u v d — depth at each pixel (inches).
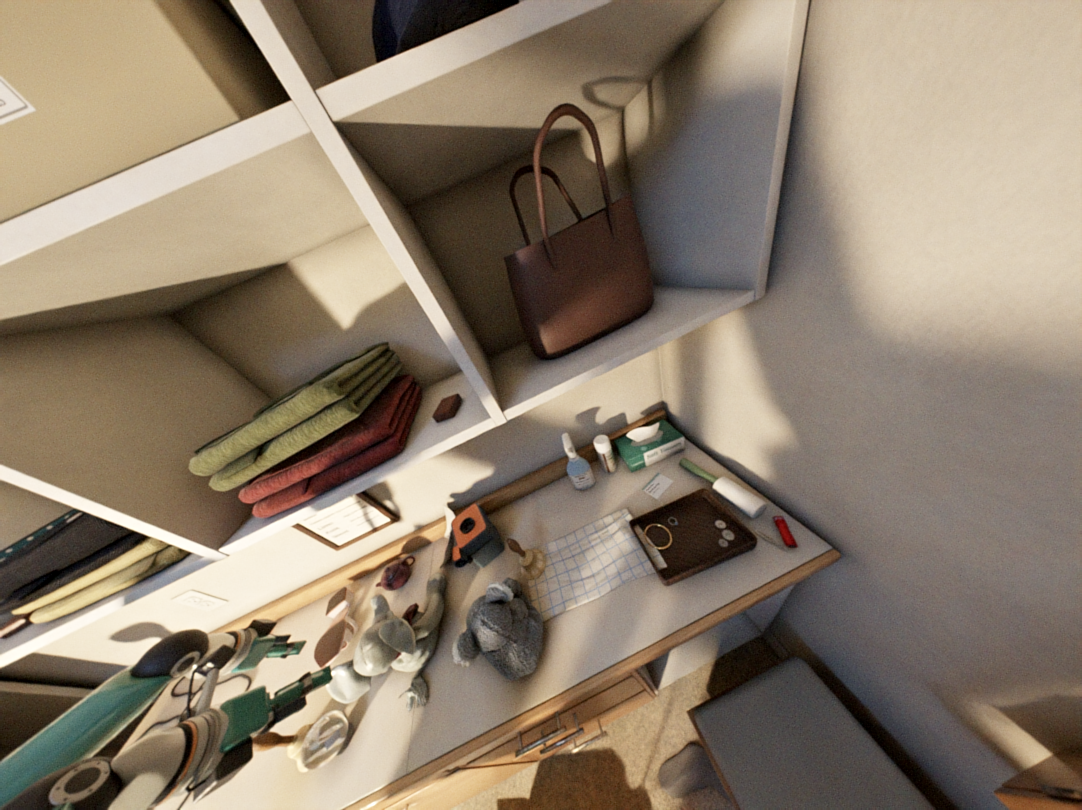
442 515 35.22
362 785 19.38
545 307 16.54
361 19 14.27
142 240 9.62
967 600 14.37
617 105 17.65
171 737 10.56
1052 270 8.33
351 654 27.50
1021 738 14.98
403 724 21.33
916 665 18.97
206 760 11.12
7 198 7.83
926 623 16.96
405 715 21.75
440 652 24.54
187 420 16.31
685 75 14.27
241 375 20.86
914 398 12.64
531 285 15.86
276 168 9.12
